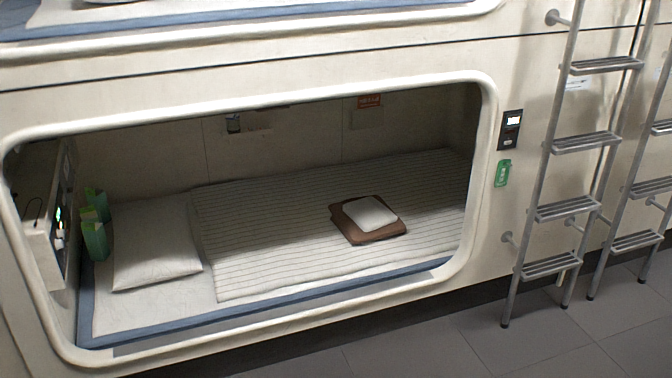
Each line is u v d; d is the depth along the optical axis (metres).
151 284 1.971
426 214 2.341
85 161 2.323
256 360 1.986
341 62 1.463
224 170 2.591
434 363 2.037
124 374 1.748
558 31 1.671
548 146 1.749
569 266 2.101
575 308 2.294
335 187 2.533
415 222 2.287
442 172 2.666
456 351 2.089
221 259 2.061
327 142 2.719
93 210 2.120
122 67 1.265
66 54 1.199
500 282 2.278
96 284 1.966
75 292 1.943
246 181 2.575
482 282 2.174
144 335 1.777
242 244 2.145
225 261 2.051
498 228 2.043
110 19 1.285
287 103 1.454
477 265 2.109
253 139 2.563
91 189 2.207
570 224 2.187
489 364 2.032
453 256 2.094
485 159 1.819
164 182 2.509
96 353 1.701
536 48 1.675
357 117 2.670
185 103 1.365
